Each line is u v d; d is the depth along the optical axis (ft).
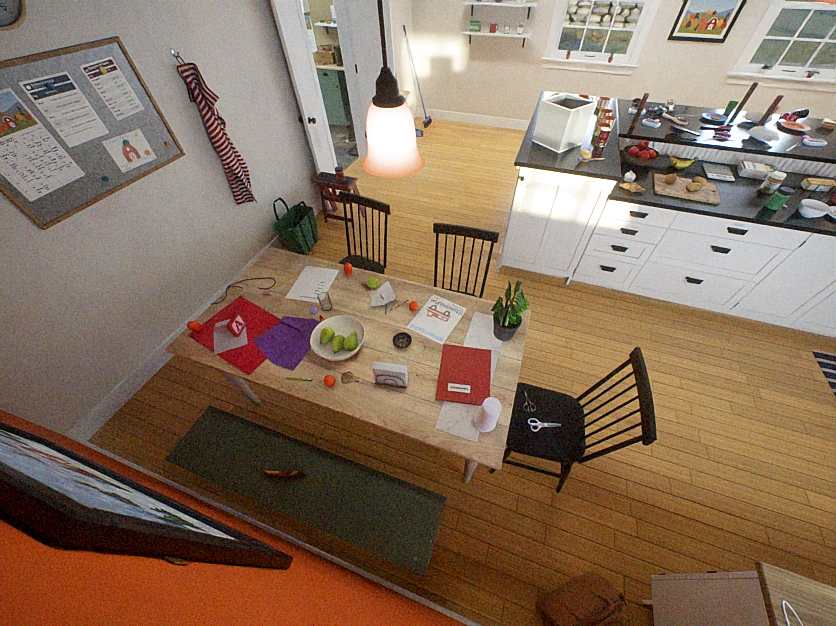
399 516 4.622
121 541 0.990
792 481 6.242
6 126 4.753
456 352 5.184
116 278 6.588
